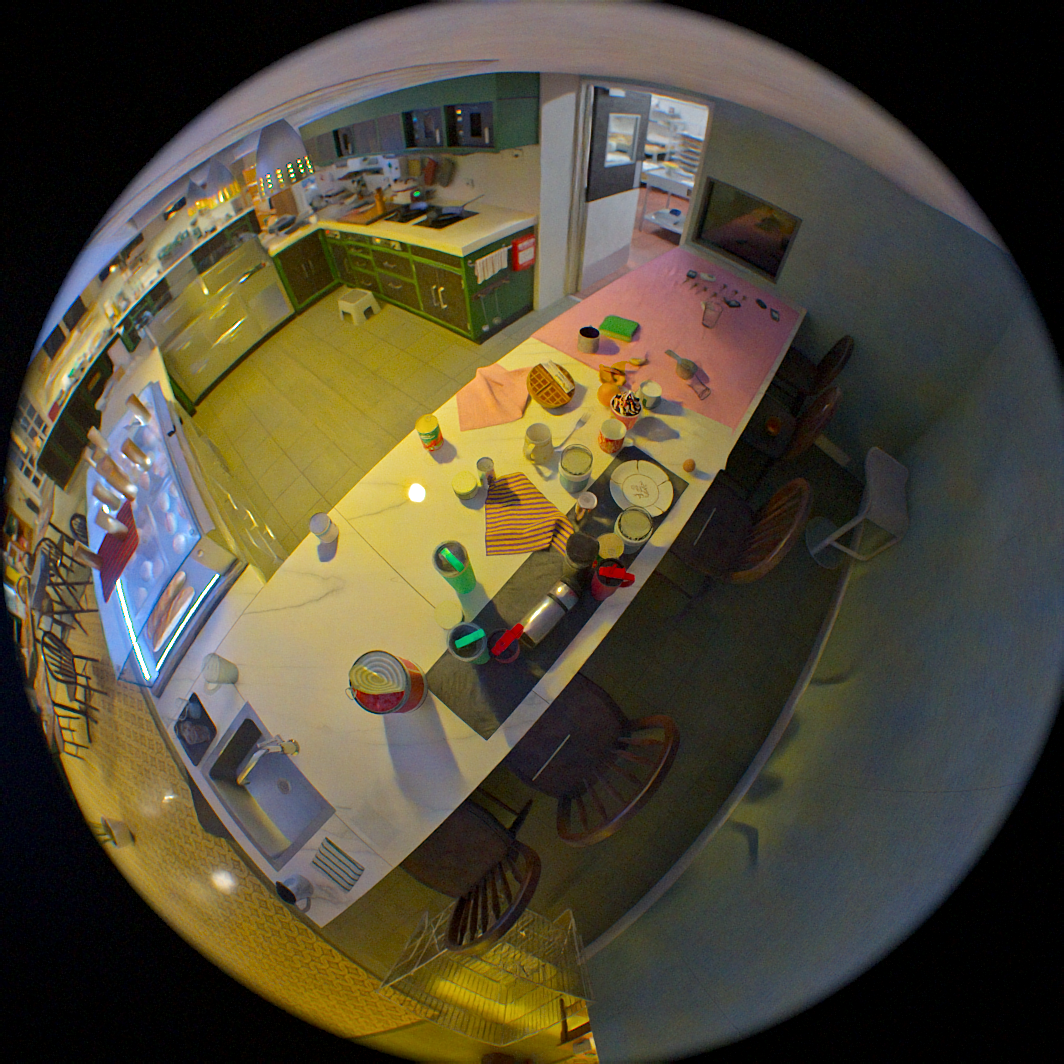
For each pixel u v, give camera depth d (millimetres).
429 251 2128
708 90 684
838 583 2071
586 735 1202
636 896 1377
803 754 1333
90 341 2313
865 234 1114
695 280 1813
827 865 675
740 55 111
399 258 2356
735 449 2453
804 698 1671
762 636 1958
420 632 1057
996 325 701
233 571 1070
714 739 1741
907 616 1192
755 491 1932
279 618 1049
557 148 1695
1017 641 435
